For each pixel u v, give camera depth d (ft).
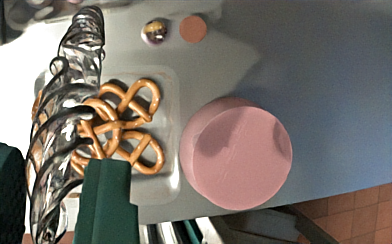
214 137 1.220
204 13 1.339
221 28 1.359
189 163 1.291
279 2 1.390
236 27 1.370
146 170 1.326
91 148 1.282
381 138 1.576
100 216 0.235
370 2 1.475
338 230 5.088
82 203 0.242
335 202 5.000
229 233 2.270
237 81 1.399
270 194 1.288
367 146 1.564
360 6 1.467
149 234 3.621
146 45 1.313
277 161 1.279
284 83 1.439
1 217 0.245
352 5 1.458
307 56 1.444
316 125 1.493
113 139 1.249
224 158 1.239
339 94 1.497
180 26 1.255
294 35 1.421
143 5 1.290
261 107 1.350
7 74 1.222
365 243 5.252
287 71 1.435
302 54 1.438
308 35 1.433
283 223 3.402
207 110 1.311
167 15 1.313
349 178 1.566
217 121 1.213
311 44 1.441
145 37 1.258
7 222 0.266
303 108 1.470
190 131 1.303
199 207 1.437
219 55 1.371
